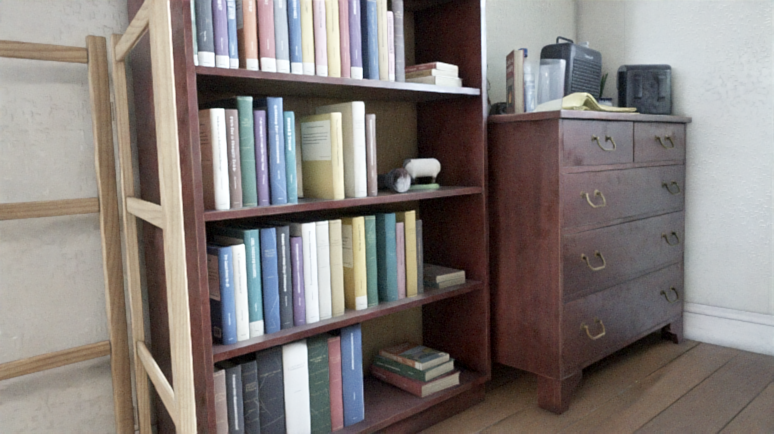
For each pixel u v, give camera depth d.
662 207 2.061
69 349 1.181
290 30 1.276
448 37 1.736
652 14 2.289
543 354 1.683
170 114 0.793
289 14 1.273
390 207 1.801
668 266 2.122
